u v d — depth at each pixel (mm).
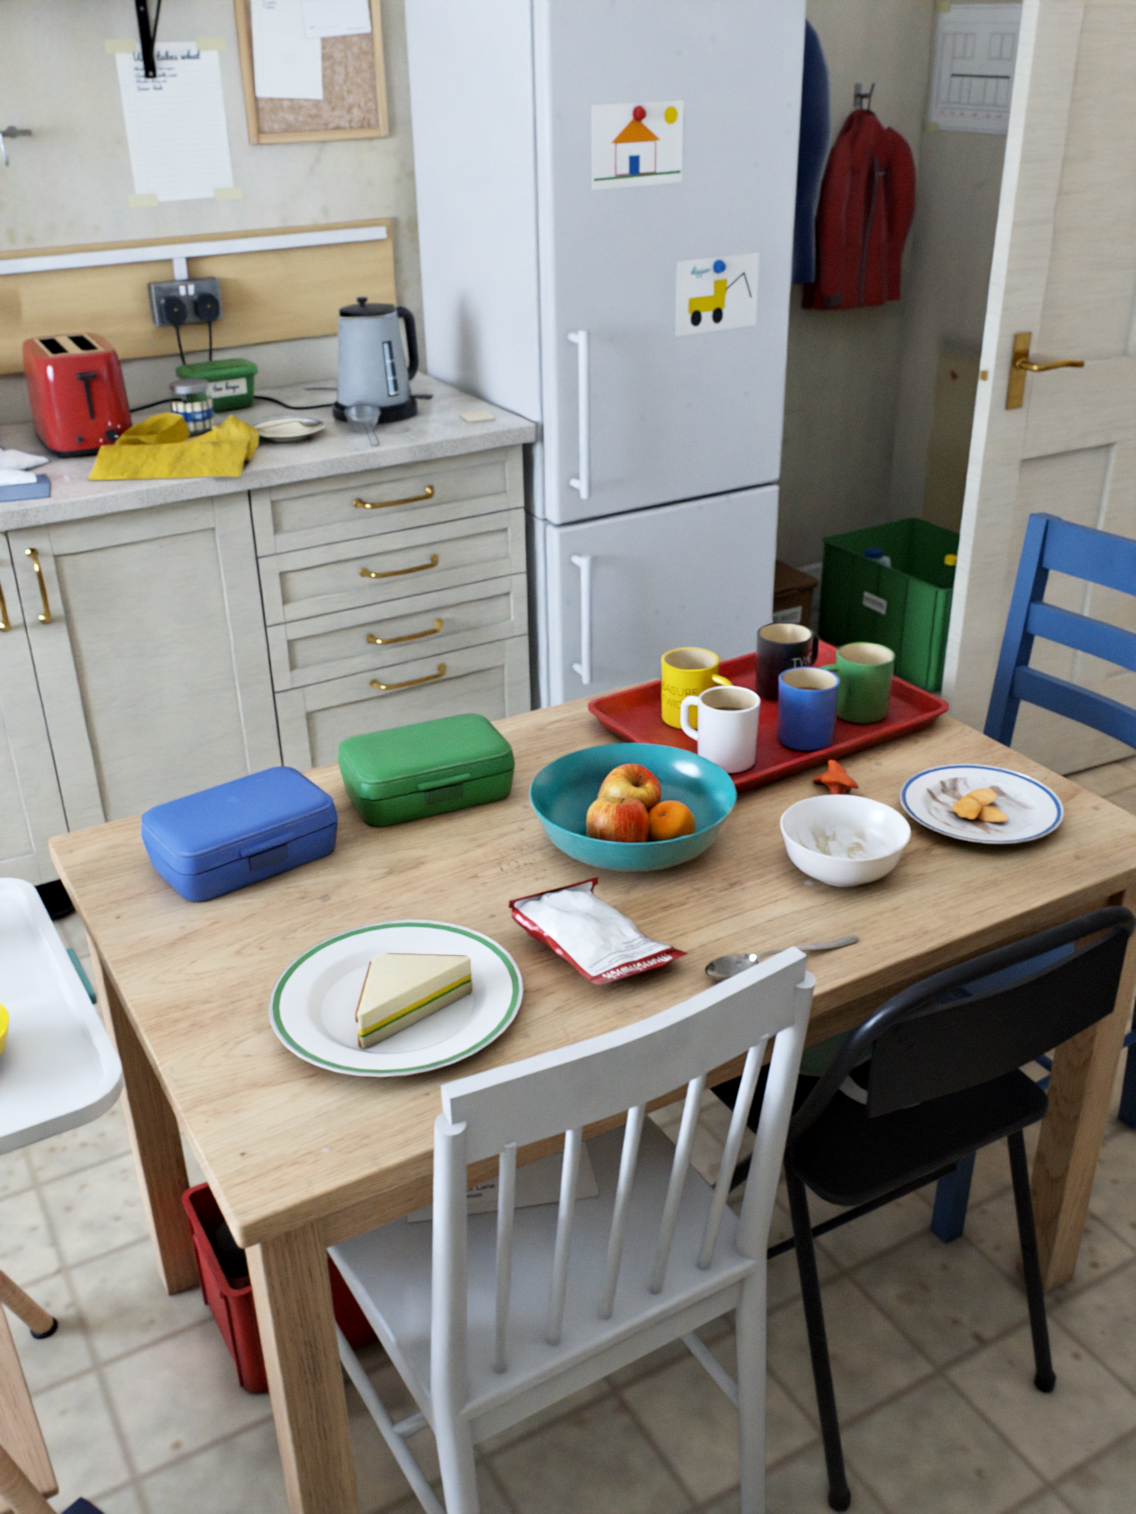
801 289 3914
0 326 2932
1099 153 2720
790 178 2971
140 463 2679
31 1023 1459
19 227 2887
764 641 2059
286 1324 1313
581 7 2601
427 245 3231
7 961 1555
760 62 2828
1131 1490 1792
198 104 2961
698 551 3247
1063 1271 2062
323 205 3174
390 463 2820
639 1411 1903
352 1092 1357
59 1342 2017
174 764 2901
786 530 4238
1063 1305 2047
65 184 2898
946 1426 1876
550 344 2855
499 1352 1400
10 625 2611
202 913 1630
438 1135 1170
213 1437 1878
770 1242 2159
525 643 3207
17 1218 2226
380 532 2914
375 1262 1552
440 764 1789
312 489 2802
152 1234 2060
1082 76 2630
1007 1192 2242
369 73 3102
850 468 4266
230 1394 1936
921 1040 1478
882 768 1913
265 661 2901
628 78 2702
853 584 4015
